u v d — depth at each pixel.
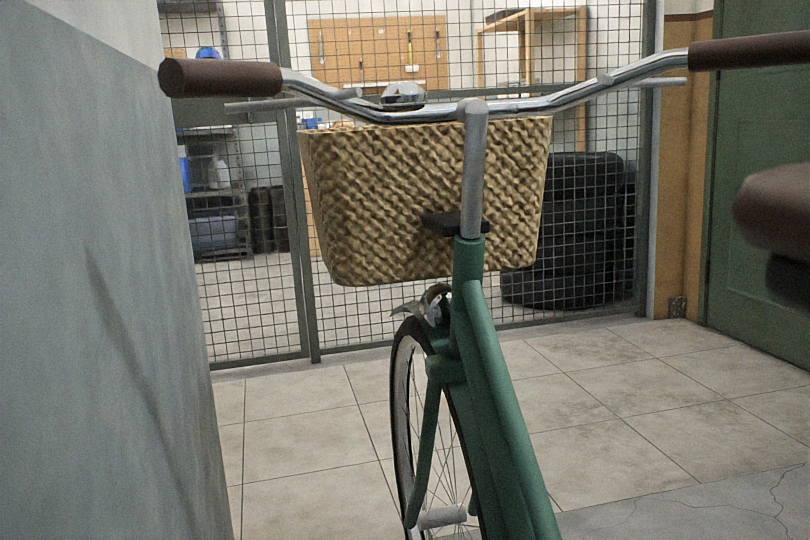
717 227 2.708
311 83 0.611
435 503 1.702
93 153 0.588
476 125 0.684
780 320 2.429
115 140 0.688
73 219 0.502
